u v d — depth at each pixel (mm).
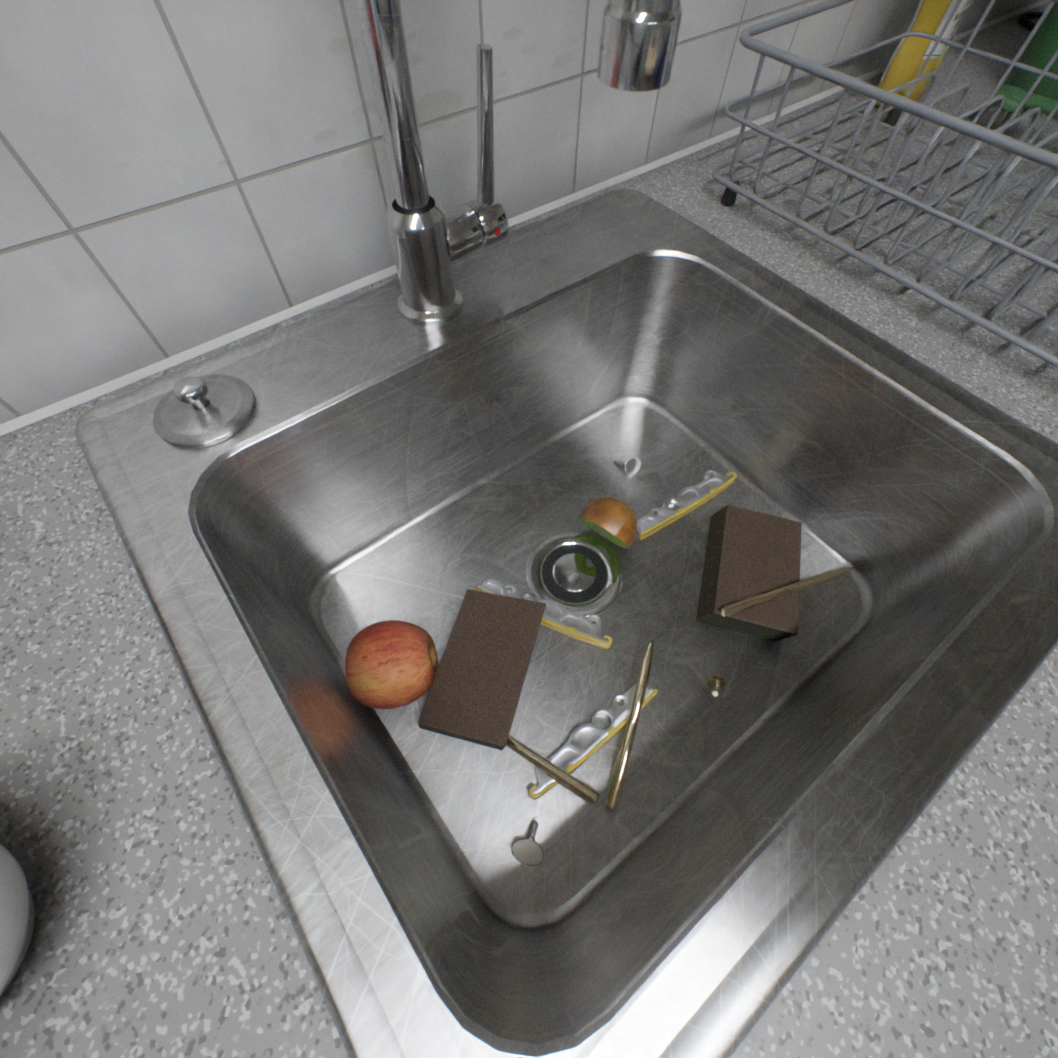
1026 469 357
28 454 353
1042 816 251
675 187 545
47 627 292
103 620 294
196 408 362
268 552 417
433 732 427
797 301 446
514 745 410
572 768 405
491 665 420
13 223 297
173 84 298
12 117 271
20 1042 206
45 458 352
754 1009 210
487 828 392
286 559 441
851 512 481
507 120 431
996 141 343
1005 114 588
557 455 575
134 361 384
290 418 370
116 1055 204
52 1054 204
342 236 414
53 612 296
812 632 475
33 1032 207
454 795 403
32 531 323
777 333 452
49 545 318
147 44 282
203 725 266
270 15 303
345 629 470
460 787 406
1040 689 282
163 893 230
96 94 283
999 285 466
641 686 426
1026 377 406
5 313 322
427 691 444
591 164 514
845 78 387
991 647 291
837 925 228
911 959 223
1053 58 508
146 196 324
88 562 312
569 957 289
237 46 303
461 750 420
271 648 305
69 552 316
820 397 450
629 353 567
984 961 223
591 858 383
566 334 489
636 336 551
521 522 531
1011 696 277
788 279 466
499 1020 223
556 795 404
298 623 416
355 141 373
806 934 223
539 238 488
